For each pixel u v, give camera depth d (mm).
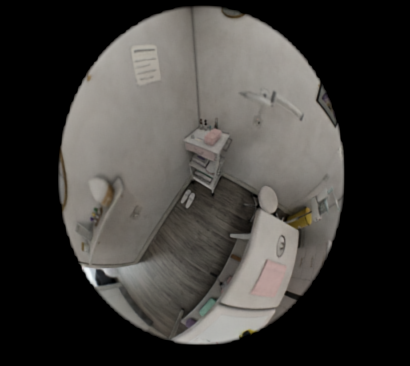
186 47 235
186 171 1246
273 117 437
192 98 704
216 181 1262
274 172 764
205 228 1033
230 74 407
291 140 403
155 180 730
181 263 748
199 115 945
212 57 331
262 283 154
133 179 488
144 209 679
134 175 489
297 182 526
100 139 163
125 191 434
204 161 1008
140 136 432
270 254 263
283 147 516
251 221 927
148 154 559
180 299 385
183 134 860
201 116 941
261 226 393
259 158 825
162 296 365
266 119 502
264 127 566
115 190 290
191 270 692
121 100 190
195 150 800
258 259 274
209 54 312
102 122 140
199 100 782
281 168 656
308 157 286
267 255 267
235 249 650
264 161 796
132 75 151
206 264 740
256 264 258
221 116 796
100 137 160
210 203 1240
